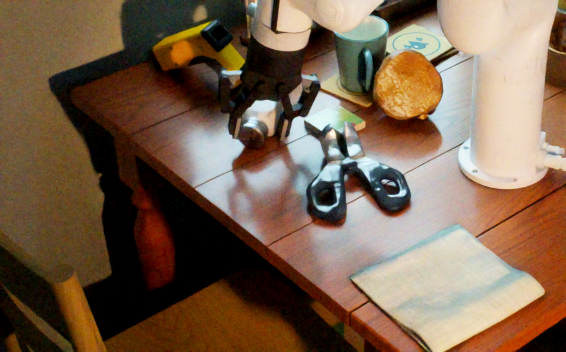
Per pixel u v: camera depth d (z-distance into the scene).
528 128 1.648
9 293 1.467
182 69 1.899
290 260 1.534
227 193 1.643
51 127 1.946
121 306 2.208
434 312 1.445
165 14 2.011
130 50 1.991
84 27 1.913
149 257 1.971
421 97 1.778
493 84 1.608
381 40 1.808
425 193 1.658
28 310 1.444
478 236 1.590
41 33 1.864
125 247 2.157
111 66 1.978
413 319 1.439
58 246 2.053
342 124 1.769
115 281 2.173
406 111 1.773
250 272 1.964
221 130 1.765
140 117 1.786
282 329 1.859
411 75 1.778
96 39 1.937
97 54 1.950
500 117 1.630
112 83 1.859
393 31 2.020
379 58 1.826
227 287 1.933
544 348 2.474
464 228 1.599
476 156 1.686
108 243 2.126
